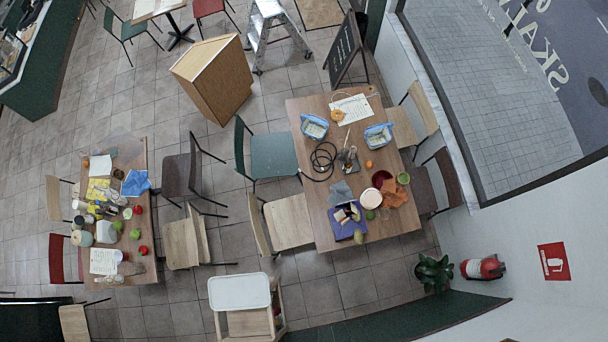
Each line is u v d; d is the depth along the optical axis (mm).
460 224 2090
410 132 2404
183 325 2398
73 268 2568
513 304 1390
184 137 2978
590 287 843
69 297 2390
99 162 2115
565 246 1020
